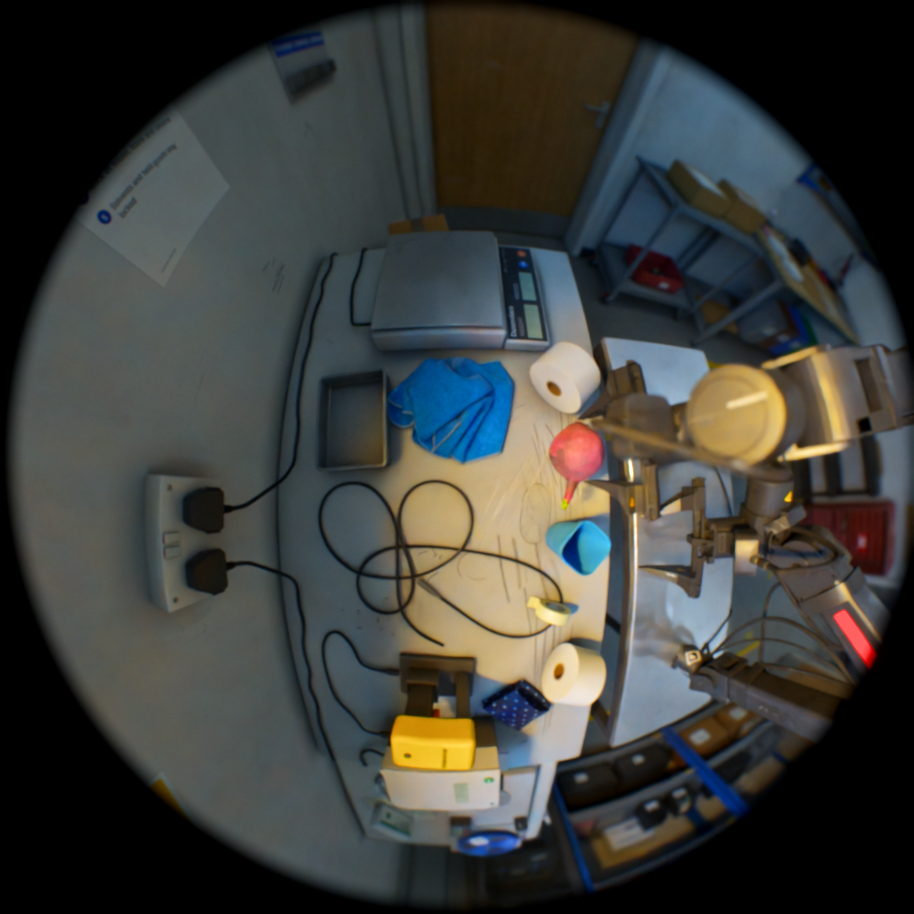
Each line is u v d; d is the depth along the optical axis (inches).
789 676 32.64
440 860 17.75
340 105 11.87
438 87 21.33
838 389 2.41
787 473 2.77
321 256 18.63
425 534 15.37
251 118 5.26
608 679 44.65
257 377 13.45
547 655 14.26
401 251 15.12
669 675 12.61
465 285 14.67
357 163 19.93
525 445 16.24
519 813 11.72
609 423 4.89
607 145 28.89
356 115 15.28
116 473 4.74
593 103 21.30
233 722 6.85
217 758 4.70
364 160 21.38
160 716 3.46
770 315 39.50
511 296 16.28
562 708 13.50
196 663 6.45
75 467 3.09
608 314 57.82
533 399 16.68
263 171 8.44
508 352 17.14
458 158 38.35
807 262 26.17
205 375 9.23
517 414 16.51
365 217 26.53
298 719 12.02
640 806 20.26
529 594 14.92
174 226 4.97
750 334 48.64
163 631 5.43
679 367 16.09
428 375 15.47
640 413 6.18
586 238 53.70
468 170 41.67
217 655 7.86
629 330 57.34
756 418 3.52
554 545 12.87
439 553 15.22
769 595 8.39
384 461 14.57
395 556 15.13
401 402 16.03
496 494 15.79
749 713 29.48
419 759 7.20
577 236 53.61
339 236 21.04
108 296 3.38
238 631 9.88
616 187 36.30
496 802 7.96
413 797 7.97
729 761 19.62
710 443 4.56
